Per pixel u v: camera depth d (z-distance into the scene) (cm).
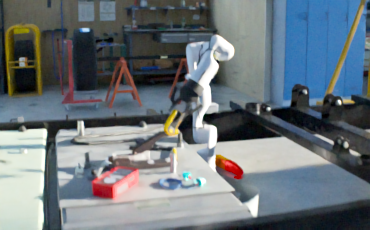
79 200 150.5
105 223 135.7
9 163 188.3
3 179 169.8
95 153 201.9
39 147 212.2
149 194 156.6
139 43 783.4
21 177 172.5
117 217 140.3
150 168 182.1
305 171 341.3
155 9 778.3
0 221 135.0
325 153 186.4
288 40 555.0
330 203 281.8
